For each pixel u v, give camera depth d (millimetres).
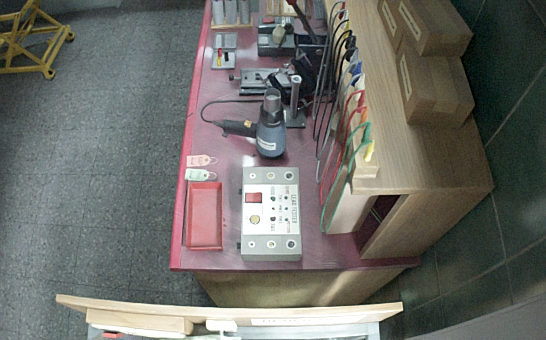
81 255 1709
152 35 2469
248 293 1173
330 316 622
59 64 2347
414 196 583
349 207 793
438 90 567
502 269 531
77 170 1942
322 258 886
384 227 705
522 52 472
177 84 2244
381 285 1127
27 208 1816
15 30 1866
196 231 909
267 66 1179
